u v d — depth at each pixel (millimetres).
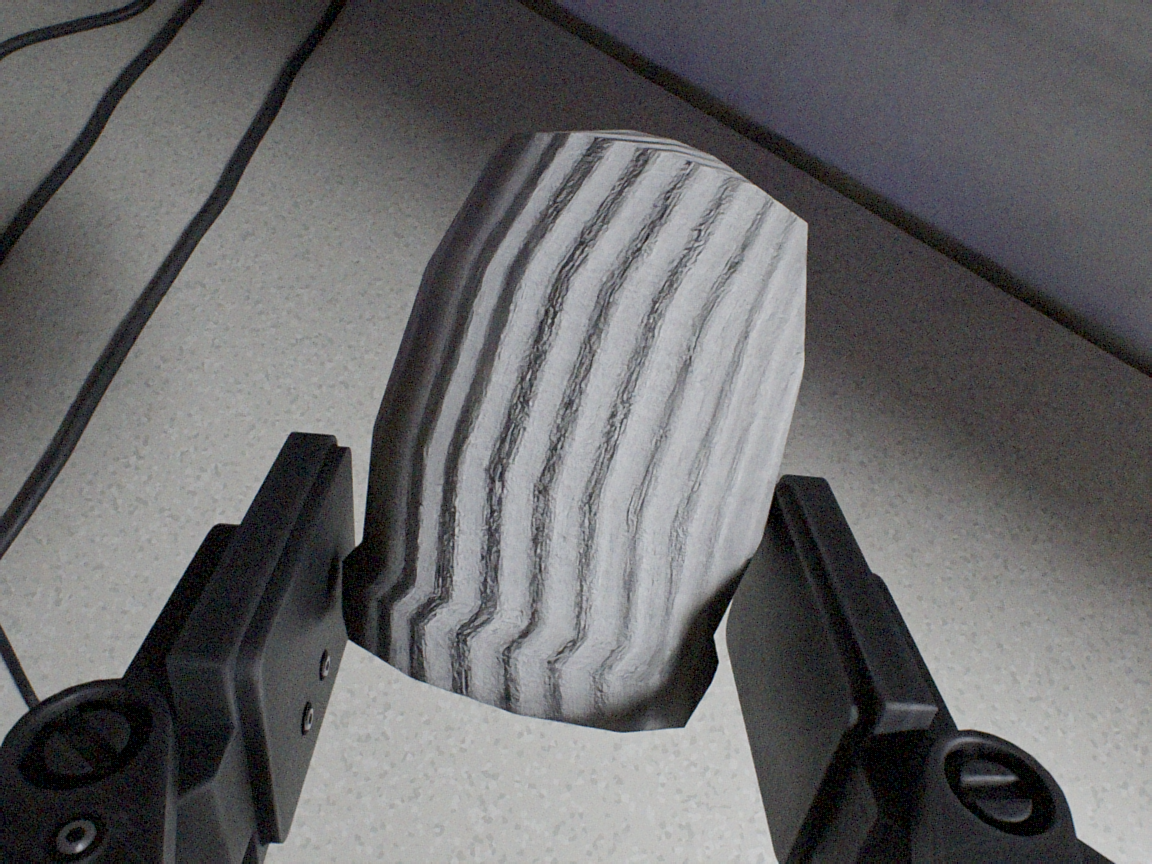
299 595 83
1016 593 331
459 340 88
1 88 418
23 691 293
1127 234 352
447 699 305
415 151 413
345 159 409
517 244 87
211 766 69
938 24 337
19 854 56
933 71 353
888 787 76
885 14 348
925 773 72
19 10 442
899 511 344
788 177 417
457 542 86
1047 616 328
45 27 429
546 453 84
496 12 458
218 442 343
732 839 289
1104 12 295
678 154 88
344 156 410
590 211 86
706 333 86
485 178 96
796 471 349
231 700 71
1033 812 71
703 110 457
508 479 84
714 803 294
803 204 410
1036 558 338
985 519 344
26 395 348
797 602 93
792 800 89
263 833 84
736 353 87
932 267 398
